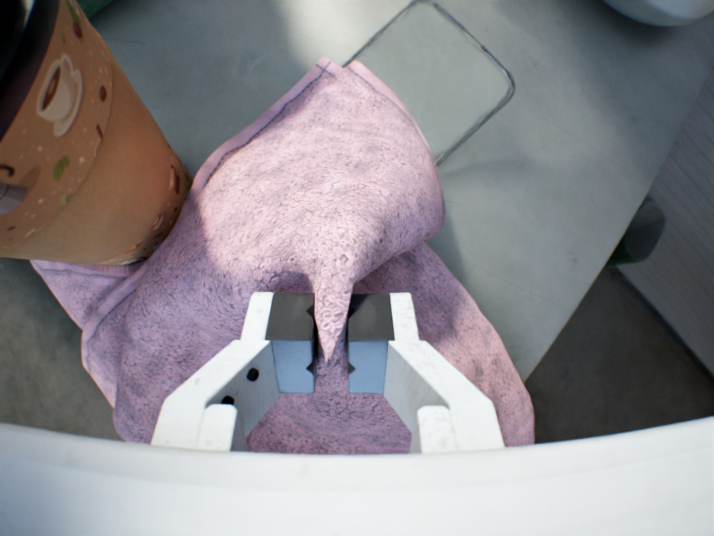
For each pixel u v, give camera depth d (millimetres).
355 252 96
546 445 60
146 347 156
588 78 231
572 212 221
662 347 1149
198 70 211
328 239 98
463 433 69
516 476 55
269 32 217
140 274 172
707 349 1048
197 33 213
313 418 131
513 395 181
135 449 56
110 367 192
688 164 656
